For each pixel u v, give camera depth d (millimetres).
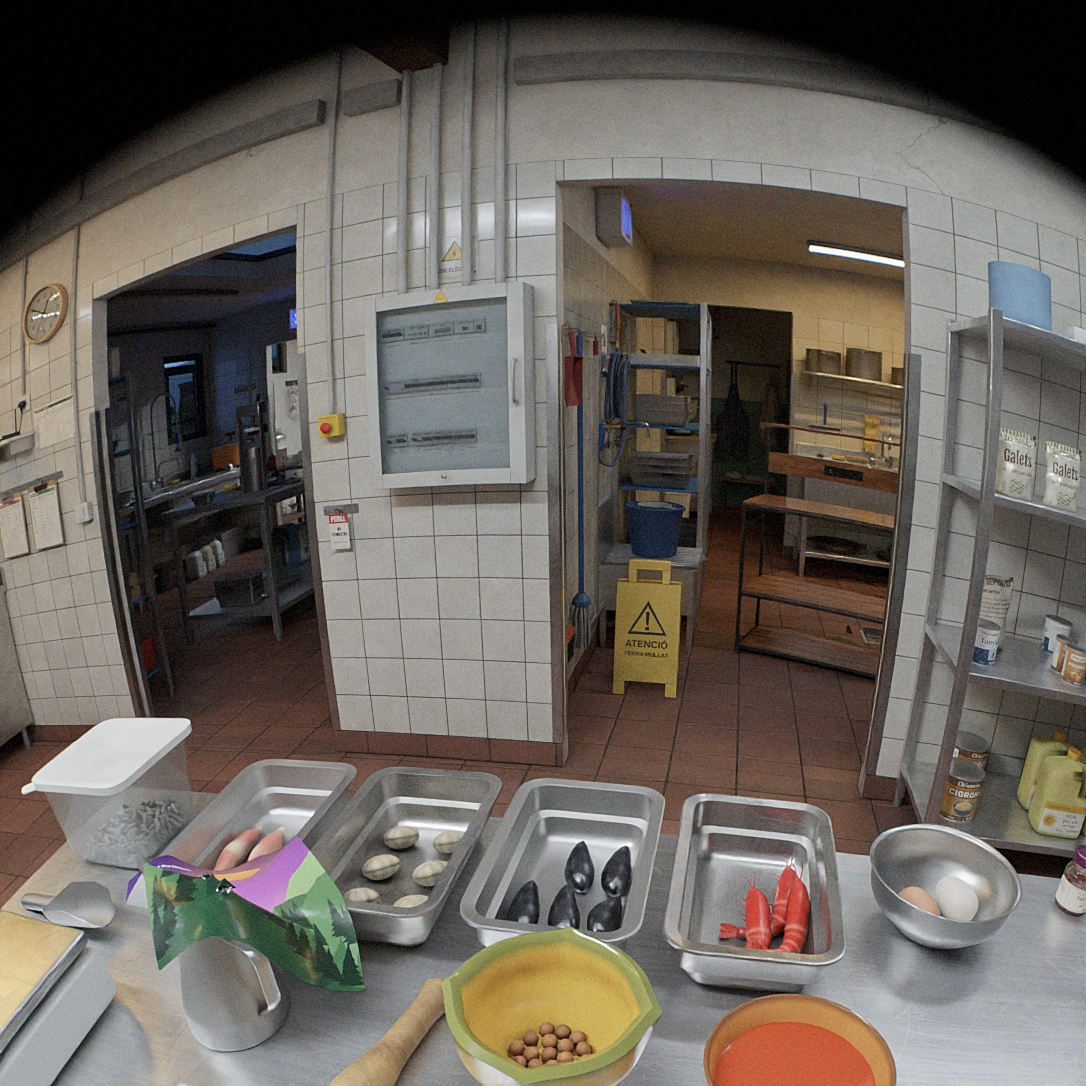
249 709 3465
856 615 3509
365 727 2968
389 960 739
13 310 1984
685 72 1297
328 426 2219
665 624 3325
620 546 4005
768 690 3533
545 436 2224
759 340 6372
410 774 908
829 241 3489
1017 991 683
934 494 2067
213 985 607
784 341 6319
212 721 3378
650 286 4718
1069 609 2145
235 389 6026
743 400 6800
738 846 867
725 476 7164
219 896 595
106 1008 669
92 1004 635
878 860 792
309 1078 616
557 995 632
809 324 4758
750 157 1515
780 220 3163
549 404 2156
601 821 885
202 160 1577
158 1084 598
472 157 1640
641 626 3344
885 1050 564
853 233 3156
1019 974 702
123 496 4818
